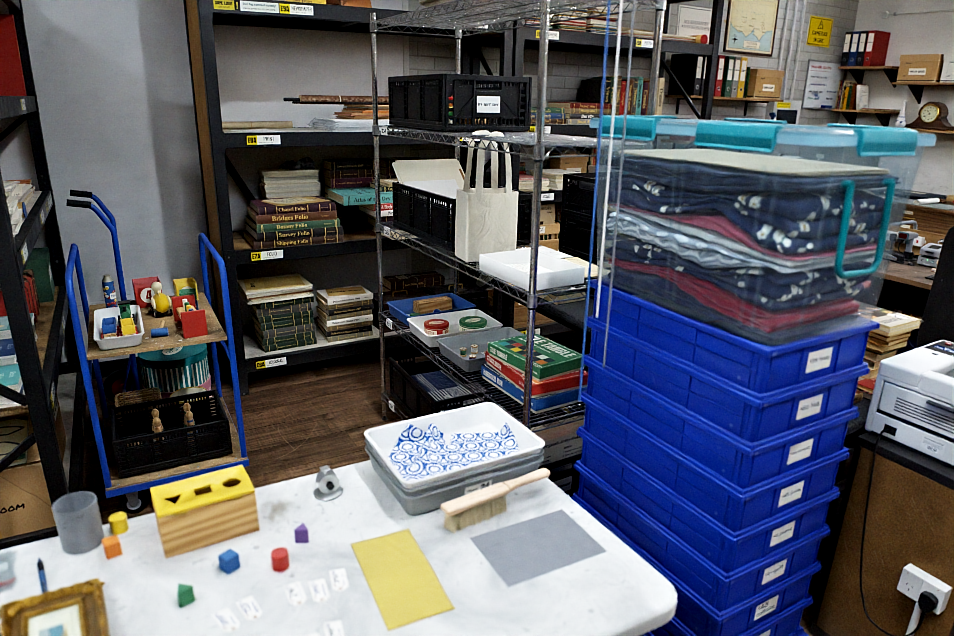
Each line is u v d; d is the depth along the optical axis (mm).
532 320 2046
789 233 1321
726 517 1550
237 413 2676
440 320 2988
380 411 3552
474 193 2310
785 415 1492
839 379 1542
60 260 3502
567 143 1972
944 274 2999
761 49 5750
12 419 2474
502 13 2464
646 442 1767
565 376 2290
